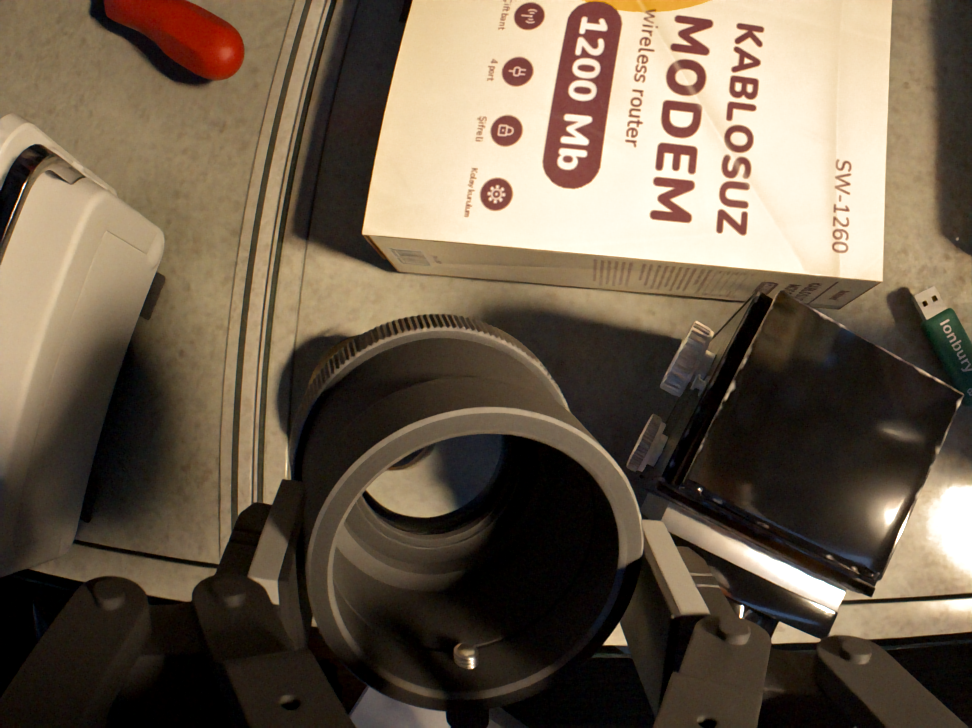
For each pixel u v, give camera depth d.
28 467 0.173
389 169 0.271
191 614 0.079
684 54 0.326
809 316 0.255
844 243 0.341
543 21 0.304
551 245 0.294
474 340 0.141
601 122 0.308
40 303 0.171
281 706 0.066
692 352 0.270
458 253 0.293
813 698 0.122
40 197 0.172
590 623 0.140
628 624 0.148
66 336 0.190
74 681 0.052
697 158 0.322
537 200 0.294
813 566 0.257
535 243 0.291
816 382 0.252
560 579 0.150
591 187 0.303
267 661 0.070
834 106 0.349
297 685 0.069
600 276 0.333
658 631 0.131
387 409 0.110
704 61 0.329
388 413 0.109
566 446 0.125
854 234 0.344
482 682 0.128
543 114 0.299
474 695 0.125
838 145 0.347
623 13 0.318
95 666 0.056
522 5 0.301
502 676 0.132
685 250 0.315
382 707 0.327
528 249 0.290
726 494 0.236
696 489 0.233
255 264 0.297
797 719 0.123
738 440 0.240
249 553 0.099
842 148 0.348
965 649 1.422
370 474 0.103
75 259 0.185
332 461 0.105
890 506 0.255
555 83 0.303
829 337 0.256
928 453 0.263
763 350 0.247
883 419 0.259
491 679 0.130
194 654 0.073
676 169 0.318
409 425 0.106
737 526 0.250
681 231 0.315
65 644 0.055
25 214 0.168
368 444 0.104
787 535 0.241
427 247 0.284
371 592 0.130
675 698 0.096
